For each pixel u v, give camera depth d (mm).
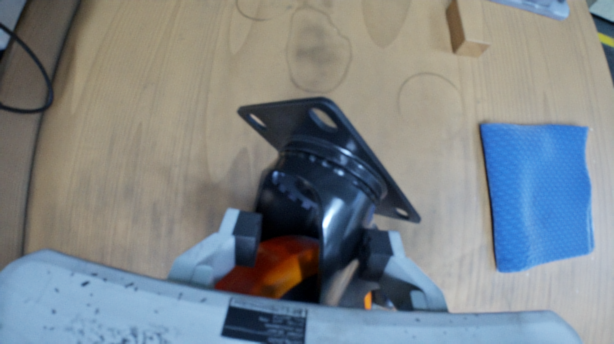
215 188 267
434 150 274
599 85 292
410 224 262
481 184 269
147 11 301
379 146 274
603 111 285
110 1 306
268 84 284
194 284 89
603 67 297
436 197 266
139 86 284
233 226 116
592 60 298
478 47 272
